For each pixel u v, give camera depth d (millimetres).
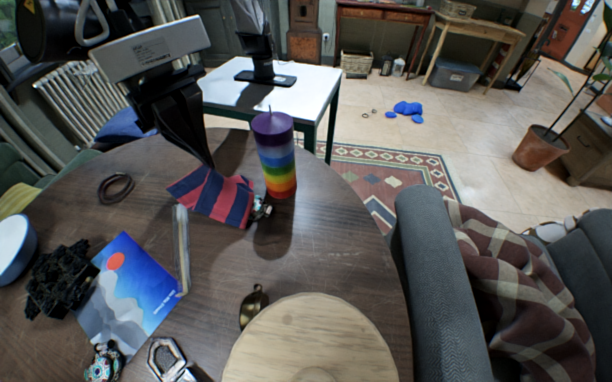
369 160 1512
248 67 671
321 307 132
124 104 1629
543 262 445
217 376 203
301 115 471
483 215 555
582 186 1414
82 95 1269
